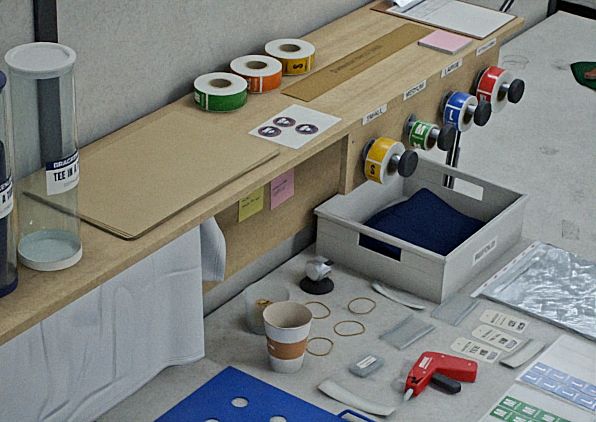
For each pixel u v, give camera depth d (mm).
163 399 2535
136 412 2499
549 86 4102
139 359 2457
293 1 2691
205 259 2538
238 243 2765
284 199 2850
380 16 2840
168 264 2442
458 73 2702
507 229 2992
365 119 2451
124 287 2352
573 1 6397
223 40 2547
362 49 2690
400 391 2584
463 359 2633
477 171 3631
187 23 2444
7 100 2140
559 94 4057
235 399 2544
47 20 2141
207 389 2559
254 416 2497
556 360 2686
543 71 4193
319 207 2932
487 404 2560
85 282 1958
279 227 2873
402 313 2804
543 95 4047
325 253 2962
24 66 1835
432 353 2646
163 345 2516
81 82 2267
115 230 2070
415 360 2669
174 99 2485
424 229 3005
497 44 2803
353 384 2597
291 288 2865
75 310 2262
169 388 2563
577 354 2706
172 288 2471
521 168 3655
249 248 2805
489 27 2806
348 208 3025
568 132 3848
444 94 2679
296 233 2985
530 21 4504
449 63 2653
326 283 2871
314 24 2778
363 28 2782
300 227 2942
